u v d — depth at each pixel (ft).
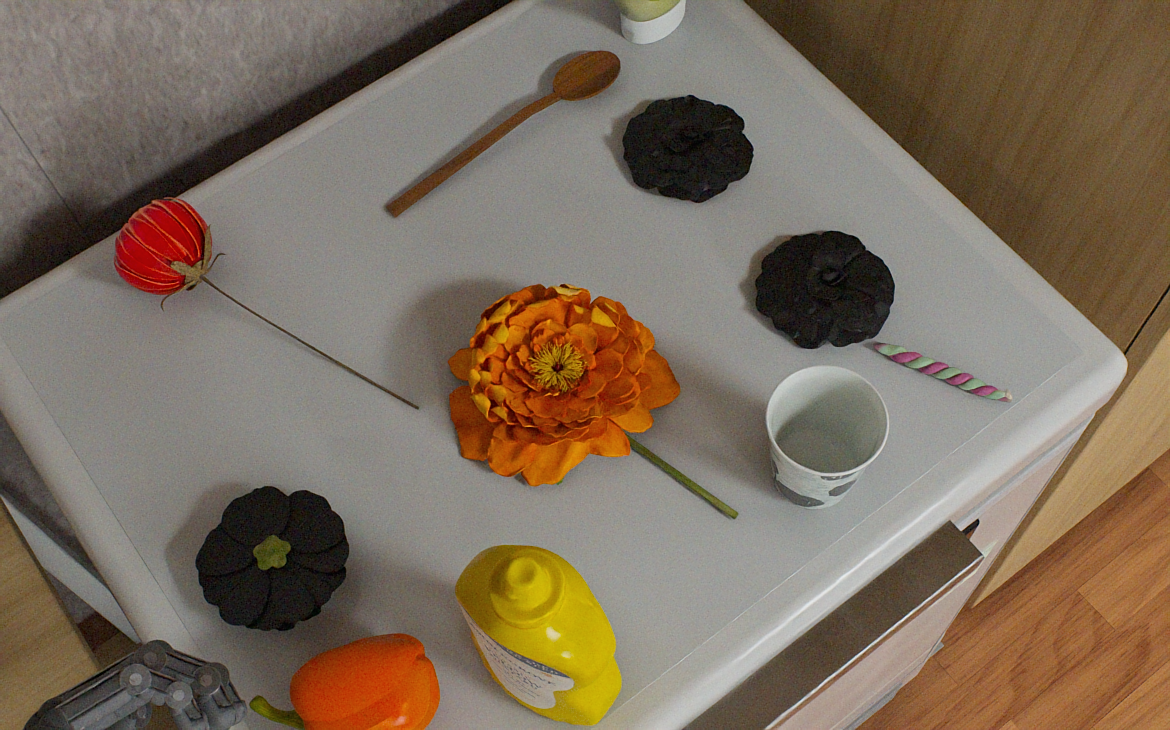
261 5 3.389
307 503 2.935
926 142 3.835
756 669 2.871
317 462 3.045
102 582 4.536
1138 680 5.612
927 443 3.025
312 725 2.573
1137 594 5.779
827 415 2.947
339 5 3.560
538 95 3.503
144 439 3.083
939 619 4.455
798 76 3.510
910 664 5.013
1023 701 5.585
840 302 3.107
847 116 3.447
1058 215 3.521
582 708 2.621
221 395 3.129
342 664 2.584
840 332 3.113
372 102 3.508
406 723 2.579
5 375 3.171
